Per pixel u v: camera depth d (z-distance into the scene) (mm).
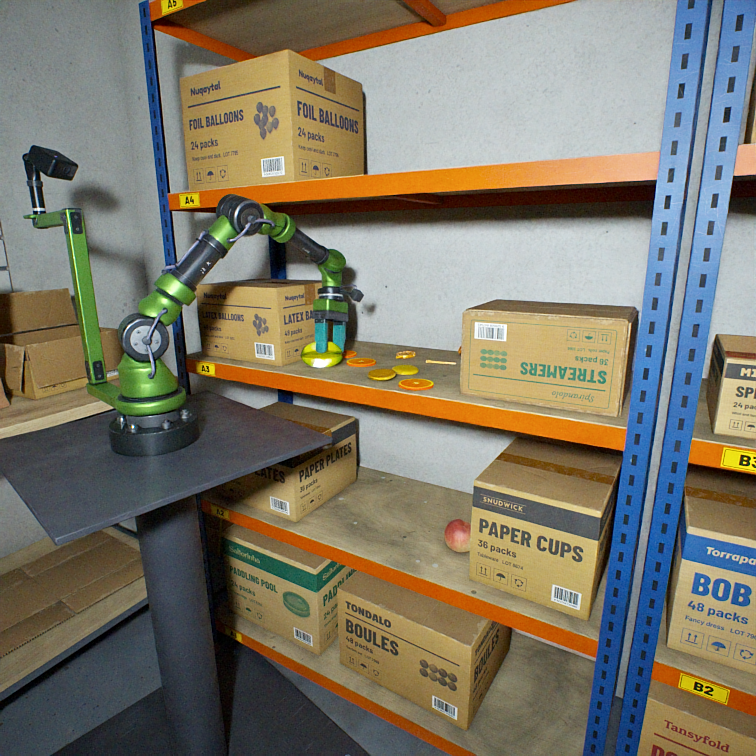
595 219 1208
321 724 1370
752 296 1084
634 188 1144
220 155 1244
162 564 1038
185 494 818
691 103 706
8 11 1586
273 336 1288
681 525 973
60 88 1752
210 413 1191
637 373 824
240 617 1650
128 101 1951
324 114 1209
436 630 1240
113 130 1933
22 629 1425
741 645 882
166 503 796
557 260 1275
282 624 1546
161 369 960
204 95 1228
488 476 1104
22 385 1380
